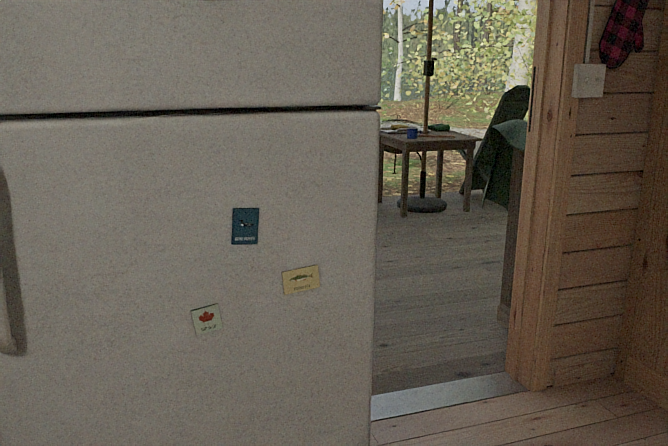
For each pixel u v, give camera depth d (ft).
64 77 3.509
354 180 4.242
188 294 4.067
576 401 8.178
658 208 7.875
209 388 4.284
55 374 3.916
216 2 3.671
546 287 8.011
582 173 7.807
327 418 4.656
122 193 3.773
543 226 7.876
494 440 7.366
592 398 8.248
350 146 4.171
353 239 4.351
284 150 4.032
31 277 3.723
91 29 3.492
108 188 3.739
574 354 8.541
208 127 3.840
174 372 4.172
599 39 7.393
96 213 3.753
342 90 4.056
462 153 18.802
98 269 3.840
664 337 7.940
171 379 4.178
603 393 8.367
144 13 3.560
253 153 3.972
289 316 4.342
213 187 3.944
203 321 4.128
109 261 3.850
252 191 4.032
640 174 8.118
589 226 8.057
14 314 3.745
